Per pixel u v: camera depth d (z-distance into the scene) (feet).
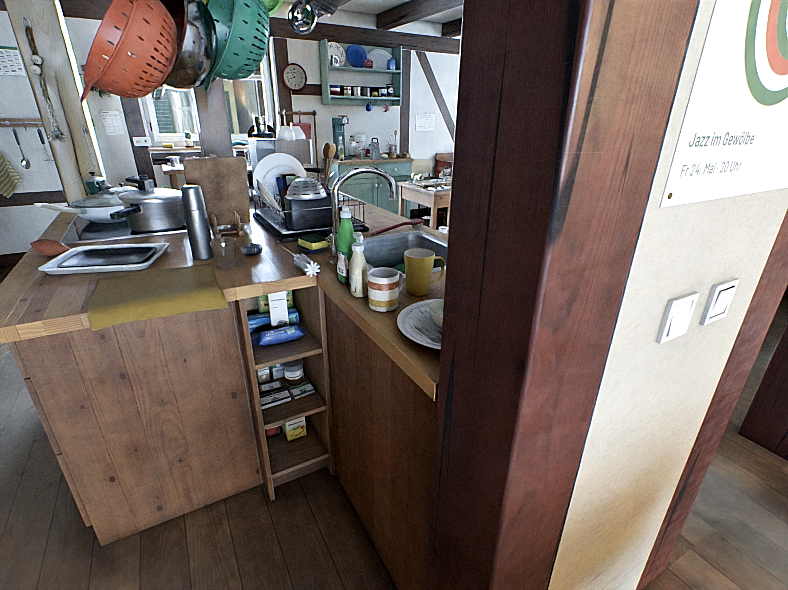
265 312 5.243
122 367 4.034
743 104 1.868
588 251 1.699
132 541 4.662
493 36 1.604
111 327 3.858
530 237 1.636
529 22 1.450
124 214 5.035
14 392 7.107
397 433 3.444
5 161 11.888
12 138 11.810
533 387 1.864
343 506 5.107
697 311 2.441
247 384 4.777
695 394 2.933
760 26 1.717
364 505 4.681
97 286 3.875
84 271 4.179
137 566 4.405
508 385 1.926
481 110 1.738
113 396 4.090
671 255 2.049
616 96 1.453
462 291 2.101
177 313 3.643
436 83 17.638
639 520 3.348
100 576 4.307
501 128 1.659
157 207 5.447
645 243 1.892
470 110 1.796
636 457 2.808
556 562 2.778
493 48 1.616
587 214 1.609
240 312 4.094
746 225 2.348
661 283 2.102
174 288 3.847
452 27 16.308
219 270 4.318
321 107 15.675
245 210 5.803
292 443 5.594
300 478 5.493
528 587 2.693
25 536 4.703
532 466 2.127
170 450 4.599
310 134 15.482
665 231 1.940
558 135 1.435
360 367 3.924
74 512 4.991
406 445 3.329
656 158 1.702
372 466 4.173
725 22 1.595
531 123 1.526
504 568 2.406
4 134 11.700
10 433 6.203
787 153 2.266
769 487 5.439
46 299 3.606
